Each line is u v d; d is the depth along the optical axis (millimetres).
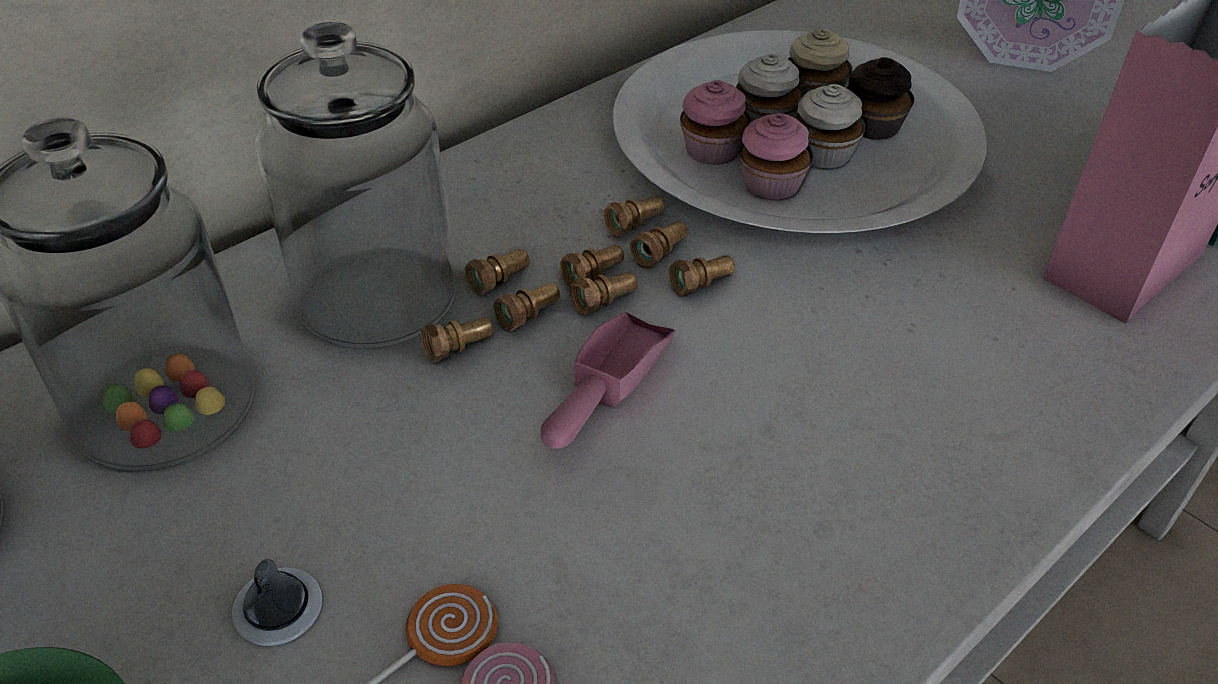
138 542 644
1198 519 1591
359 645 595
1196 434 1429
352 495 671
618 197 903
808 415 724
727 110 895
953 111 968
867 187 912
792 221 846
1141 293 777
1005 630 1227
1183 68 683
